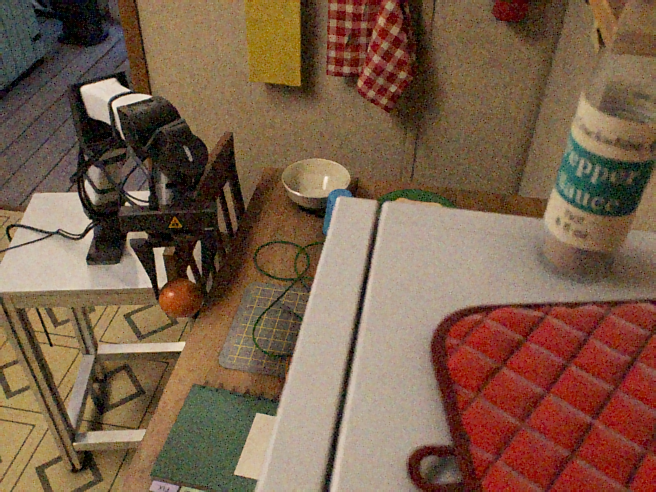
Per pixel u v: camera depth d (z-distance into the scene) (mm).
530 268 382
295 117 2111
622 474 268
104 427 1890
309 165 1497
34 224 1488
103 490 1741
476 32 1833
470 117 2004
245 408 1026
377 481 276
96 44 3907
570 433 283
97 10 3871
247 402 1035
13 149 3014
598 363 313
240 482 929
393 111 2036
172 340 2149
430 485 268
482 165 2105
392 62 1802
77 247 1430
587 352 318
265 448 971
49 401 1566
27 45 3500
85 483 1755
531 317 337
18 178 2837
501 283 372
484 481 266
